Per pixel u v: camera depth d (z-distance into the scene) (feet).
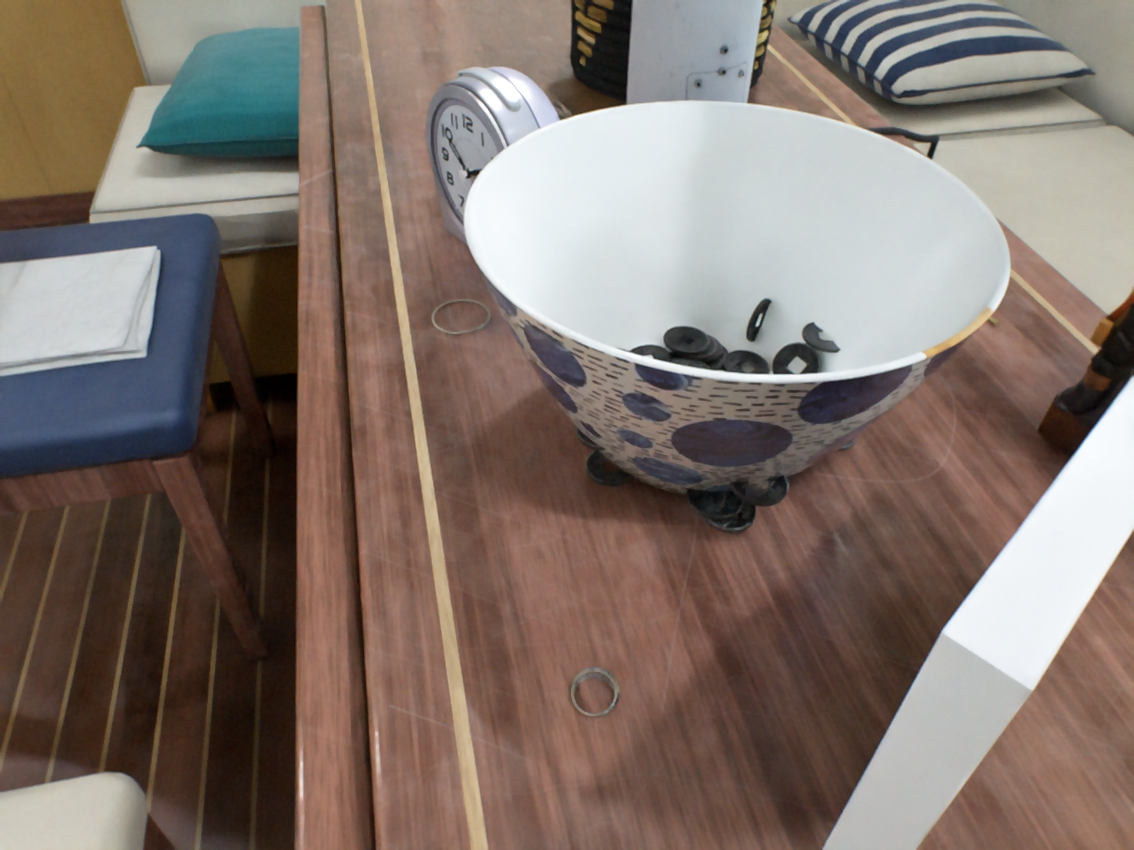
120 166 4.465
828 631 1.287
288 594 4.237
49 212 6.701
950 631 0.491
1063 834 1.075
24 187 6.553
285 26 5.290
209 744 3.671
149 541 4.467
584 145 1.603
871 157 1.551
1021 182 4.452
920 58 4.852
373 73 2.828
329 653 1.387
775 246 1.691
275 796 3.513
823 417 1.136
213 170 4.428
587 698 1.202
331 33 3.092
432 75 2.822
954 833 1.074
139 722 3.740
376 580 1.345
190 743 3.673
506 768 1.128
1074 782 1.124
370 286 1.932
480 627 1.284
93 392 3.031
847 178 1.589
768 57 2.976
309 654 1.385
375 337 1.796
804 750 1.151
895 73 4.847
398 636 1.271
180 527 4.538
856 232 1.590
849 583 1.352
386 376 1.705
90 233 3.802
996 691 0.483
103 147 6.484
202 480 3.230
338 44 3.014
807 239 1.656
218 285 4.114
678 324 1.759
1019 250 2.078
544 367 1.251
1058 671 1.243
